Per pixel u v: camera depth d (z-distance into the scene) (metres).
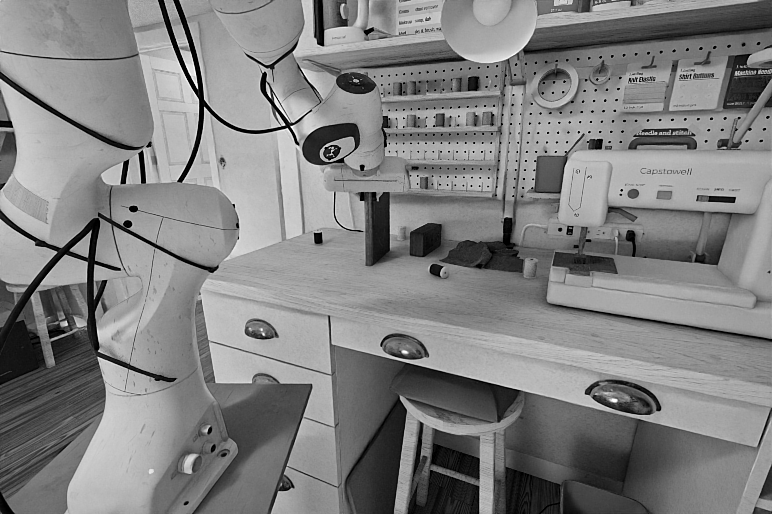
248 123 3.162
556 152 1.036
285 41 0.490
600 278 0.667
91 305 0.407
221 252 0.467
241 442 0.567
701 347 0.575
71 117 0.323
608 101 0.956
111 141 0.346
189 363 0.492
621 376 0.580
